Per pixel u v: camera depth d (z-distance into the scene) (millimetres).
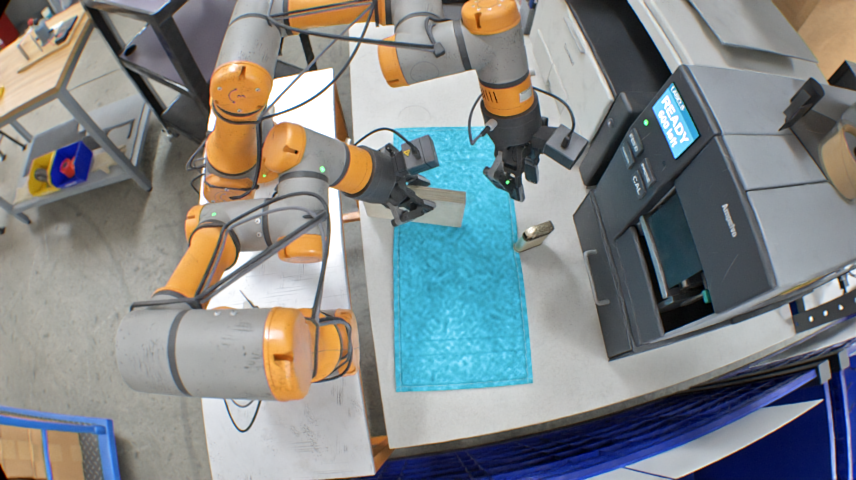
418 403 700
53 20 1174
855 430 1277
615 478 594
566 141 501
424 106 918
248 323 301
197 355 284
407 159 588
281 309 320
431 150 581
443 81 947
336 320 427
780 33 526
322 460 637
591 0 740
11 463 755
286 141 468
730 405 816
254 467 622
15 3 2077
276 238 476
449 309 757
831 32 656
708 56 512
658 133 482
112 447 1238
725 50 523
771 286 327
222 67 412
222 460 621
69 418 1233
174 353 283
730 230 382
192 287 368
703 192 421
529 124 522
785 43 514
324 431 656
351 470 634
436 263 787
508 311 760
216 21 1398
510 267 789
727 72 424
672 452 639
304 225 350
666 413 1023
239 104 452
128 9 918
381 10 485
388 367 720
